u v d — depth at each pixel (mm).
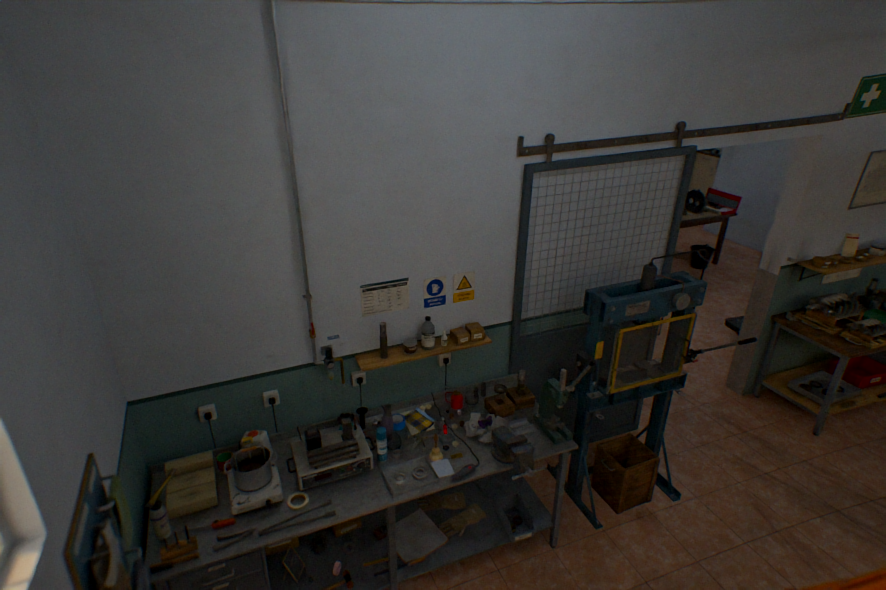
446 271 3391
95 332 2574
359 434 3188
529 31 2969
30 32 2238
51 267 2115
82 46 2302
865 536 3849
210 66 2486
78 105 2372
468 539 3488
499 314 3694
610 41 3173
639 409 4601
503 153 3206
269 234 2885
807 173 4275
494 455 3172
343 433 3123
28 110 2269
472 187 3220
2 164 1860
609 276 3927
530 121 3188
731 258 8058
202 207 2711
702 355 5761
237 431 3301
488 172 3219
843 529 3882
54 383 1916
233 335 3042
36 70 2285
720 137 3776
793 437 4666
